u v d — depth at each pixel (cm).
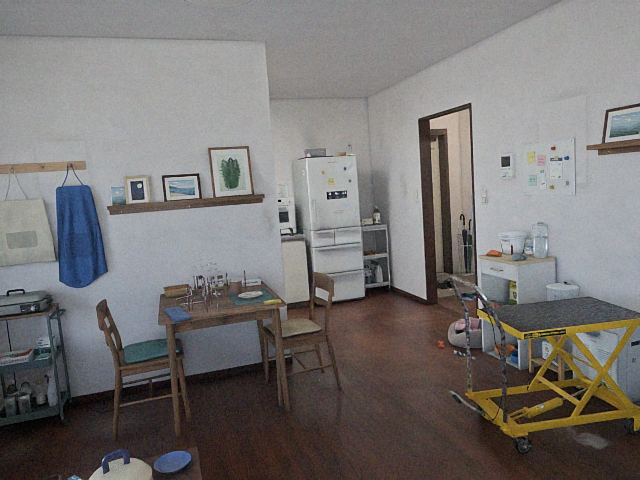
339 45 372.9
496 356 360.5
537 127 340.5
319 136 597.2
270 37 340.7
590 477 213.6
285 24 315.7
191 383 352.3
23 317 287.3
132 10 273.4
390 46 386.2
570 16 304.0
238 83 345.2
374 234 624.0
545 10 322.7
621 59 274.0
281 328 291.0
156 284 339.7
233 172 346.1
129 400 330.5
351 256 550.5
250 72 347.1
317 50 382.4
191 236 344.3
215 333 356.0
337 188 537.8
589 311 250.4
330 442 258.2
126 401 329.3
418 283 533.3
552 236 337.8
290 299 538.5
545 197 340.2
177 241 341.6
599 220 299.3
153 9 274.1
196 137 339.4
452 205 666.3
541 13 326.2
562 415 268.6
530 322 239.7
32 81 304.9
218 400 320.2
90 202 316.5
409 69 473.1
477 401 267.1
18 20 275.8
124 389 338.3
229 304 293.3
